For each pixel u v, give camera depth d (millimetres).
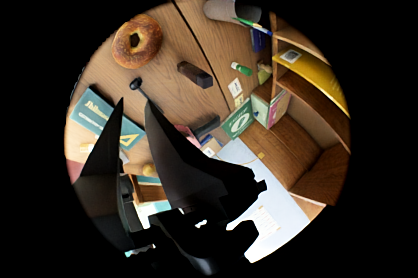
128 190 211
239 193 53
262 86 474
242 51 298
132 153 338
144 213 838
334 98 133
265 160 632
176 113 344
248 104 529
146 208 846
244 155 736
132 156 346
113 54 122
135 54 144
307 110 426
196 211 56
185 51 219
